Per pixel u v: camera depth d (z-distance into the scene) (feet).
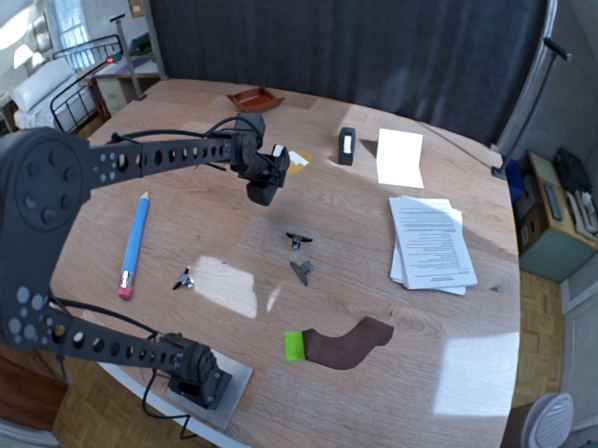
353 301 2.123
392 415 1.570
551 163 4.893
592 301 3.228
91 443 2.825
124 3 5.830
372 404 1.633
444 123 3.566
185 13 3.525
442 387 1.658
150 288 2.164
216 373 1.468
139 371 1.726
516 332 1.843
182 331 1.955
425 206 2.622
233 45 3.813
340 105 3.895
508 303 2.021
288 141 3.339
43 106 6.773
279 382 1.748
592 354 2.581
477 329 1.911
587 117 3.571
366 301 2.120
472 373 1.691
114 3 5.852
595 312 3.014
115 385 3.661
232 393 1.658
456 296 2.108
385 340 1.914
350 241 2.465
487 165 3.166
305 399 1.673
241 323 2.015
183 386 1.466
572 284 4.179
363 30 3.013
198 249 2.412
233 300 2.128
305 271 2.220
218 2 3.260
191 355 1.278
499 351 1.766
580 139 4.074
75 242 2.428
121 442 3.009
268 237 2.493
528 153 5.098
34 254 0.357
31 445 1.698
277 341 1.934
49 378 2.997
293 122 3.598
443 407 1.560
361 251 2.401
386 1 2.585
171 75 4.718
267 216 2.637
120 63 6.280
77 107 6.682
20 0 3.161
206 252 2.394
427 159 3.176
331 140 3.354
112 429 3.129
